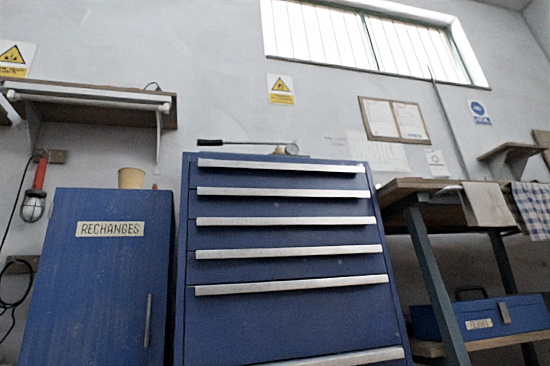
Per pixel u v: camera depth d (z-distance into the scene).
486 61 2.780
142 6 1.991
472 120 2.370
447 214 1.438
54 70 1.640
